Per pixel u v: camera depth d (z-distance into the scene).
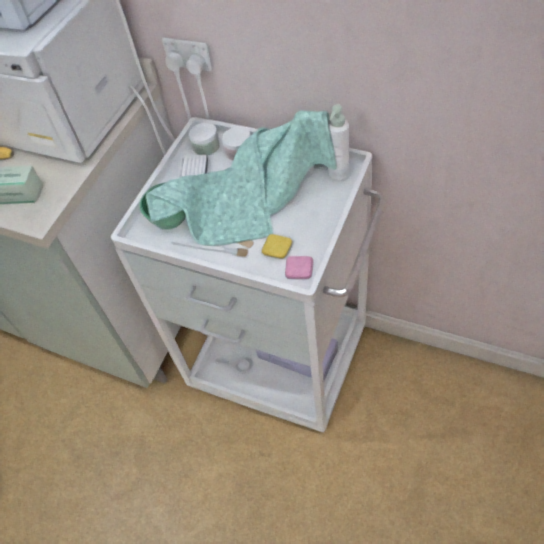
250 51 1.288
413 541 1.631
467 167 1.318
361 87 1.254
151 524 1.731
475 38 1.056
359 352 1.989
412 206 1.492
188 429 1.894
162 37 1.348
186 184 1.297
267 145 1.313
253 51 1.285
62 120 1.209
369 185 1.408
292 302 1.201
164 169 1.401
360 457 1.788
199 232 1.280
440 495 1.697
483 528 1.628
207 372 1.876
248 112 1.446
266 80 1.340
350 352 1.882
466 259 1.574
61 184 1.299
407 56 1.147
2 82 1.172
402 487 1.723
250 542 1.677
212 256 1.252
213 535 1.698
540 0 0.945
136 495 1.786
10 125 1.289
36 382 2.041
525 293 1.590
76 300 1.484
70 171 1.319
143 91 1.455
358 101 1.289
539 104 1.112
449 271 1.644
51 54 1.119
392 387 1.906
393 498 1.708
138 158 1.490
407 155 1.361
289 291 1.166
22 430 1.941
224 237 1.268
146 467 1.834
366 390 1.910
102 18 1.229
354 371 1.952
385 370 1.942
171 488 1.789
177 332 1.981
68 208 1.271
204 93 1.449
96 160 1.330
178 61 1.355
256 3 1.179
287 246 1.234
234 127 1.397
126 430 1.911
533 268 1.497
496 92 1.131
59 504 1.787
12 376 2.063
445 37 1.080
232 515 1.726
